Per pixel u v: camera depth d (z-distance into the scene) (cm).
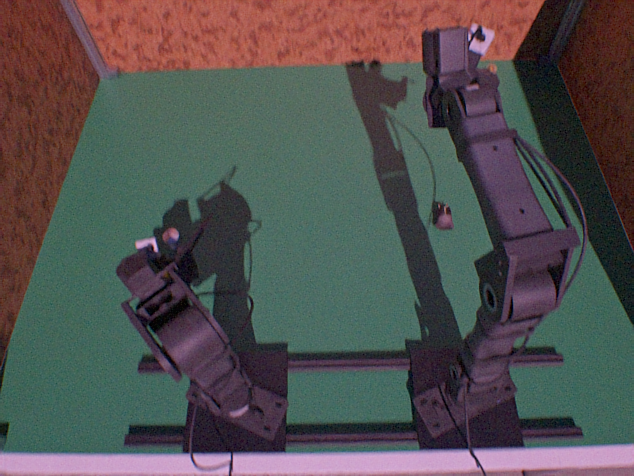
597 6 119.2
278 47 139.9
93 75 140.9
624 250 108.3
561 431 86.6
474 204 116.3
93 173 125.3
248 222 115.5
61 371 97.4
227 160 126.1
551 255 54.6
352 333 100.0
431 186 119.6
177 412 92.5
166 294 61.7
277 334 100.4
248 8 129.1
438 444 85.6
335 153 126.2
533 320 61.5
